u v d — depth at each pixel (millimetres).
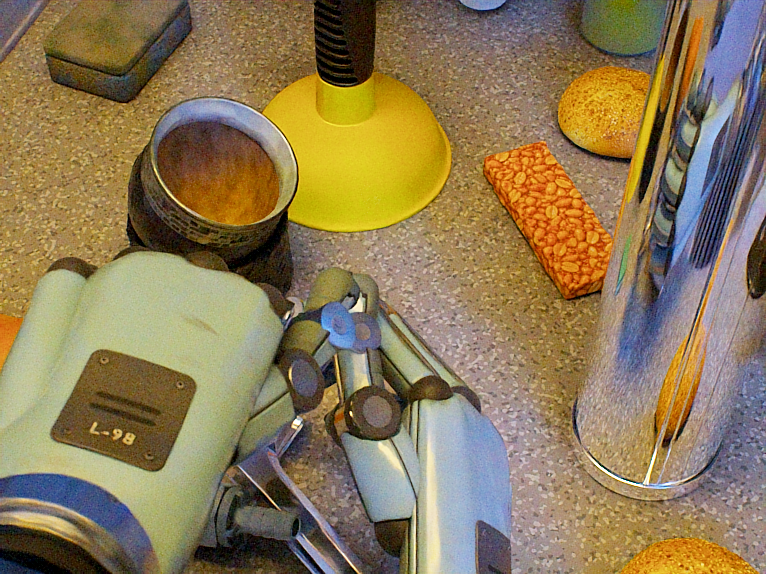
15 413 382
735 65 449
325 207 783
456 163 828
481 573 496
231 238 680
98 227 791
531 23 922
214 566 641
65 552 322
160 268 426
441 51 901
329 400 706
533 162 808
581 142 824
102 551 326
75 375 388
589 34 899
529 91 874
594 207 802
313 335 460
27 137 844
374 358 523
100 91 864
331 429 524
